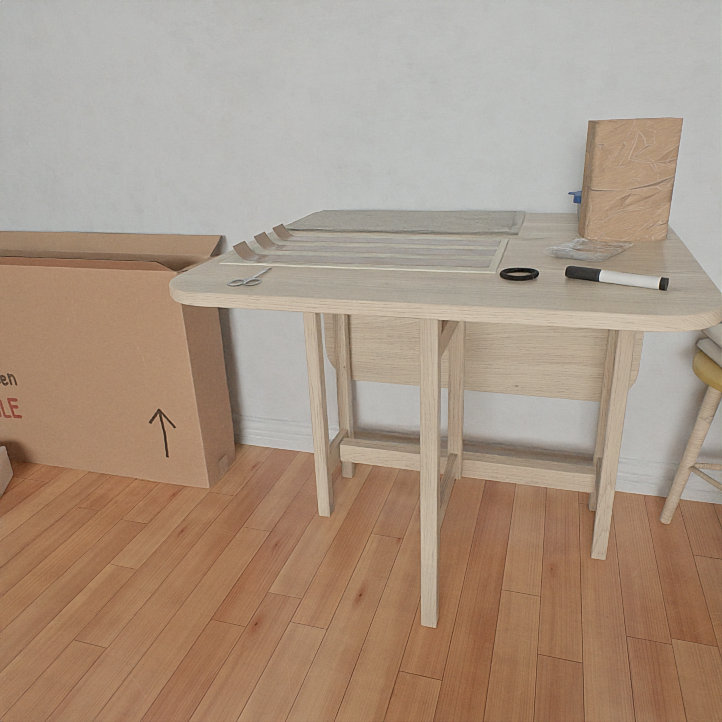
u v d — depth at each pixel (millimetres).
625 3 1273
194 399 1641
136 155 1730
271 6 1478
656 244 1068
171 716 1091
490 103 1417
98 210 1833
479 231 1212
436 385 1047
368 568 1422
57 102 1741
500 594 1331
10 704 1126
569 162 1414
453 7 1367
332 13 1444
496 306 791
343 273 977
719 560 1401
